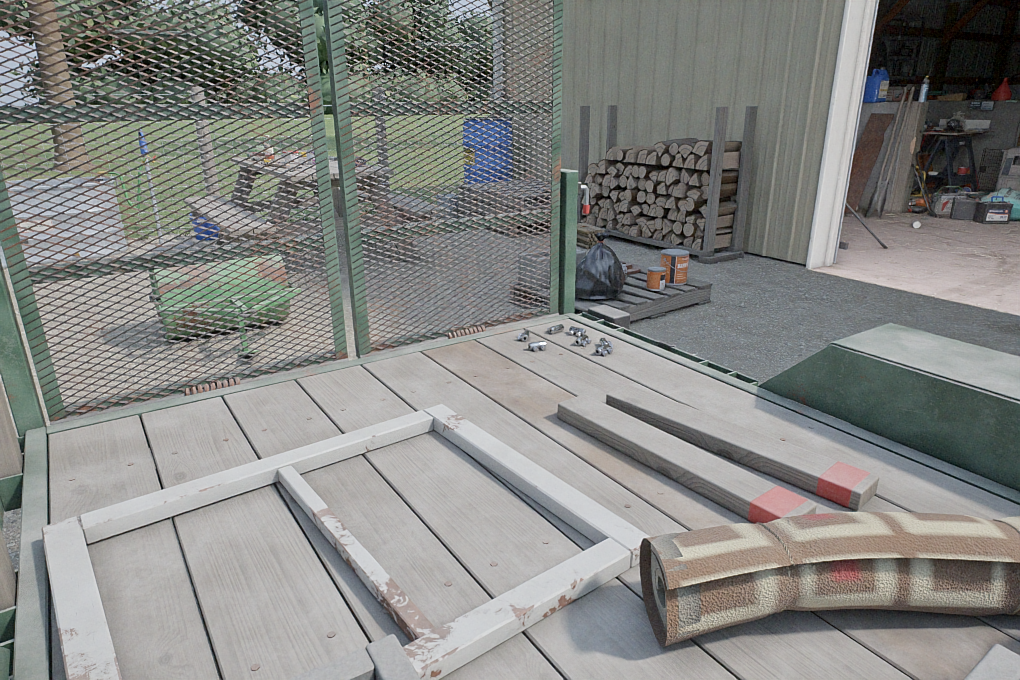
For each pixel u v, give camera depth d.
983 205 6.714
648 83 6.018
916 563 0.917
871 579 0.908
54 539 1.100
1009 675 0.644
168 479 1.347
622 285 3.830
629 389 1.646
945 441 1.382
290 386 1.779
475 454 1.404
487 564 1.093
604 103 6.541
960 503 1.248
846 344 1.541
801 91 4.821
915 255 5.417
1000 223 6.717
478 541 1.150
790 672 0.884
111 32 1.495
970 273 4.859
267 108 1.649
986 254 5.436
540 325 2.240
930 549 0.905
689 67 5.607
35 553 1.121
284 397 1.713
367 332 1.966
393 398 1.702
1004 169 8.108
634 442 1.395
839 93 4.606
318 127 1.725
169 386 1.702
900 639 0.937
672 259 4.080
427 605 1.006
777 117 5.022
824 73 4.654
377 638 0.945
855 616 0.979
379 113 1.806
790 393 1.674
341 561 1.103
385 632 0.956
